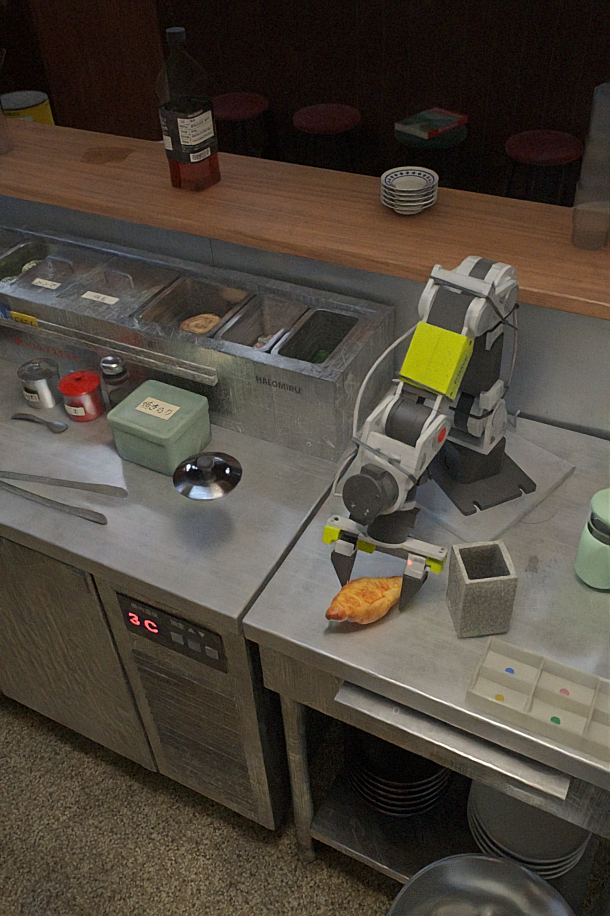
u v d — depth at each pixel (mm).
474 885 1250
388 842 1478
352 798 1542
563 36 3108
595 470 1276
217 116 3665
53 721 1885
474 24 3229
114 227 1573
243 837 1665
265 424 1339
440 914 1321
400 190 1383
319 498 1258
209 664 1232
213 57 3854
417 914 1272
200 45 3847
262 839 1660
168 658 1295
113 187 1572
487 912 1308
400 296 1359
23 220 1684
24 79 4476
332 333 1402
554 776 964
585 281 1224
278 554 1175
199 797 1733
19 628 1502
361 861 1479
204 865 1627
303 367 1238
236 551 1183
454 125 3348
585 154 3335
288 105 3827
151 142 1742
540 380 1332
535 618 1069
